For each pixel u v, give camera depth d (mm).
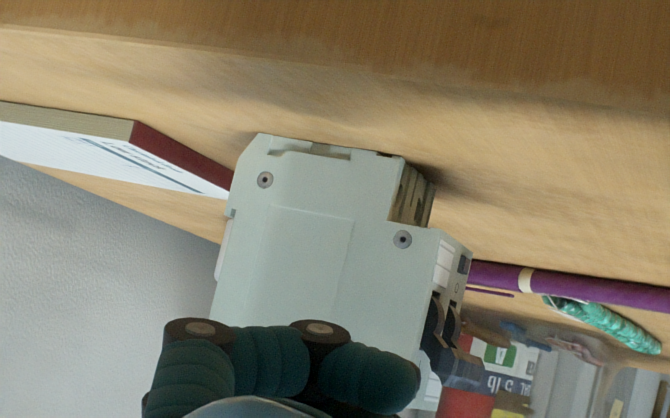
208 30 227
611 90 194
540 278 445
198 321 193
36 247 609
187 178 379
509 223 353
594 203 285
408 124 247
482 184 297
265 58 221
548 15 201
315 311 284
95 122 334
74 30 240
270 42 221
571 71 198
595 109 197
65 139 355
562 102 198
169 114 306
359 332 279
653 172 234
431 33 209
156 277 736
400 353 274
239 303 292
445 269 285
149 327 738
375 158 287
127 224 692
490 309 737
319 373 194
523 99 203
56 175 553
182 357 176
